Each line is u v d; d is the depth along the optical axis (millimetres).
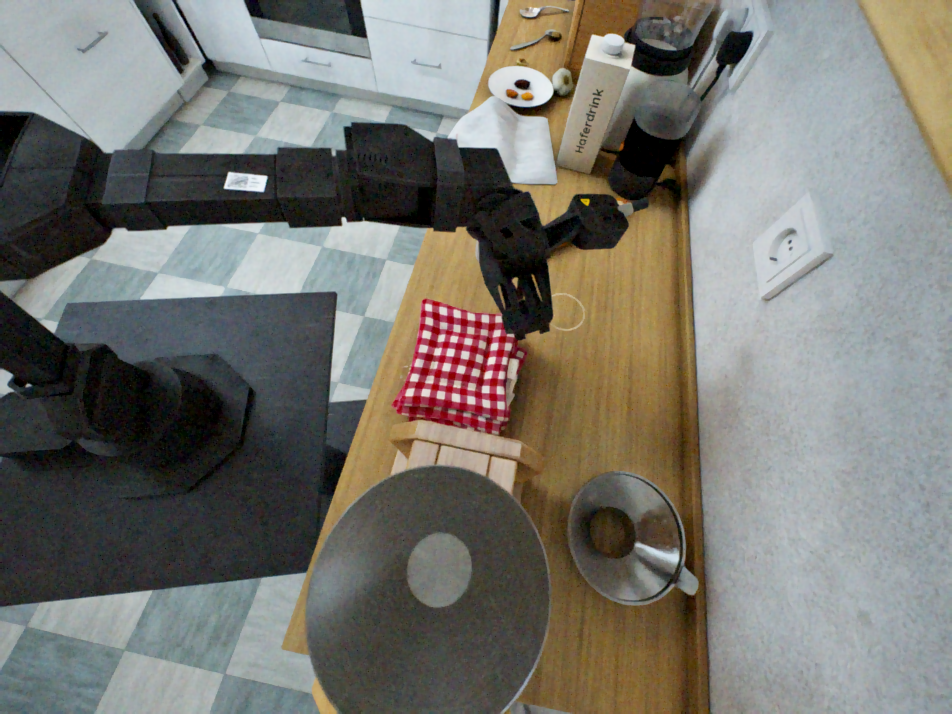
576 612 411
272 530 483
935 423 236
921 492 236
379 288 1607
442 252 602
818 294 347
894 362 268
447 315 470
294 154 237
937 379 240
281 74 2077
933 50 82
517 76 797
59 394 353
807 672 283
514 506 202
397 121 2063
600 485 421
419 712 171
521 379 521
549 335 554
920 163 278
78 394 360
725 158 570
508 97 769
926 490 233
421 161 248
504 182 259
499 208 267
